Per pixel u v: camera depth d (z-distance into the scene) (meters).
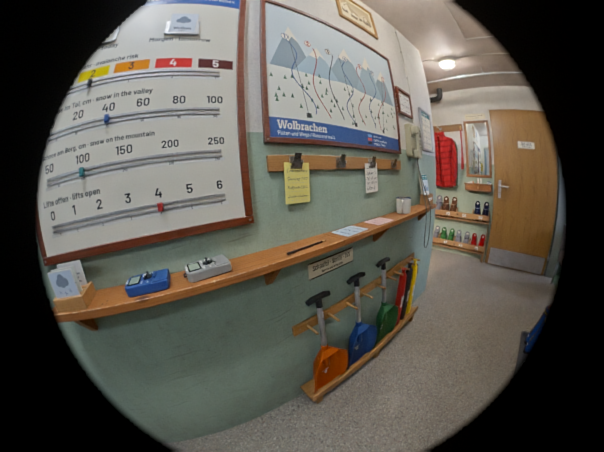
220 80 0.451
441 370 0.809
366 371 0.965
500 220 1.690
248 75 0.512
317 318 0.798
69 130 0.231
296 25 0.554
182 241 0.479
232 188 0.526
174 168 0.428
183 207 0.455
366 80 0.811
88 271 0.319
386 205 1.019
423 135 1.226
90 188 0.302
